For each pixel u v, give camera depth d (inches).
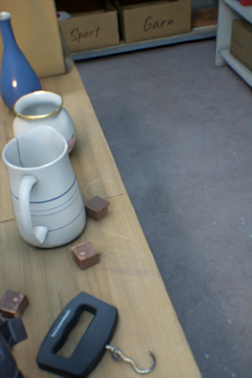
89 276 27.89
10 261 29.15
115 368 23.35
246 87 114.04
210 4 145.43
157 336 24.58
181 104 109.67
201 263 72.92
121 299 26.50
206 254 74.26
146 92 114.94
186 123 103.38
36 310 26.26
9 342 17.60
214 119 103.98
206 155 94.06
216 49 120.24
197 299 67.86
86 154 37.32
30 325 25.53
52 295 26.98
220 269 71.81
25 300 26.12
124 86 117.90
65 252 29.46
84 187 34.21
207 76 119.46
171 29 129.27
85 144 38.39
